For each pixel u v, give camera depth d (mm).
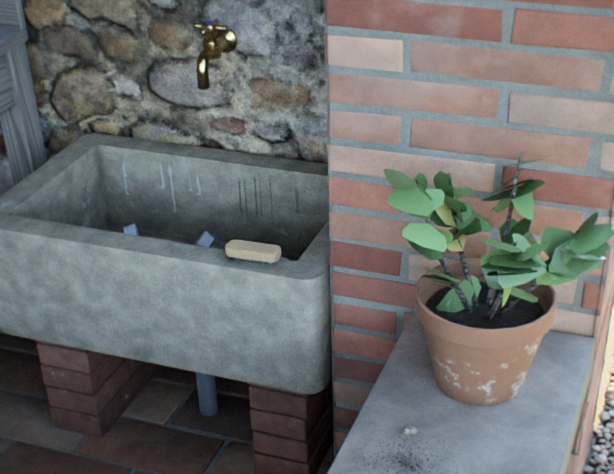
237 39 2150
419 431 1561
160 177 2325
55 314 2095
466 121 1631
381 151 1709
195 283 1926
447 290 1636
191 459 2287
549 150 1609
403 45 1599
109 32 2260
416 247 1504
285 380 1981
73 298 2054
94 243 1962
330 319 1950
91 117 2399
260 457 2210
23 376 2555
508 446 1528
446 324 1501
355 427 1573
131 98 2337
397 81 1632
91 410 2311
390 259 1816
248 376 2008
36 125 2414
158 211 2380
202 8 2149
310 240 2280
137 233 2362
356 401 2023
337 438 2090
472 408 1603
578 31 1494
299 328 1900
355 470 1492
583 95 1546
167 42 2220
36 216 2165
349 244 1830
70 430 2373
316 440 2201
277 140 2270
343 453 1523
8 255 2050
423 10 1556
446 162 1678
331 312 1927
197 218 2353
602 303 1790
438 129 1652
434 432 1558
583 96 1547
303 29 2099
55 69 2366
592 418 2296
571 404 1605
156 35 2223
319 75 2150
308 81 2164
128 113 2359
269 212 2277
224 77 2218
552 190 1642
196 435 2354
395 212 1762
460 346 1521
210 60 2212
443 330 1512
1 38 2241
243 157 2261
